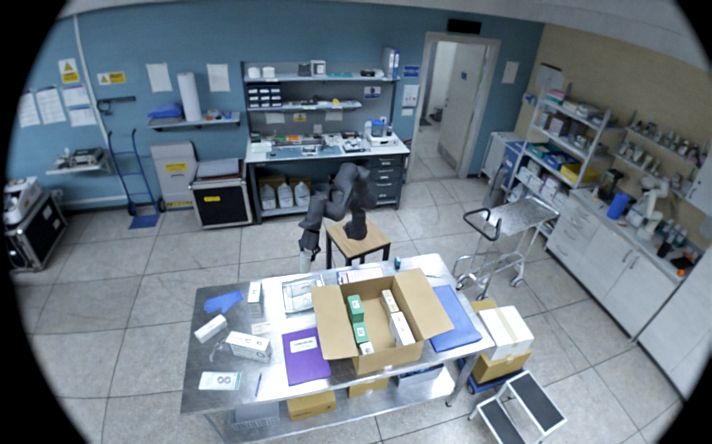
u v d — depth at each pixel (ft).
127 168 12.191
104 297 9.340
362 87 12.966
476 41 13.161
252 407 6.597
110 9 9.013
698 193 7.821
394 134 13.290
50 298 8.932
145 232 12.021
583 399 7.837
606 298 10.093
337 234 8.326
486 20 12.784
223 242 11.953
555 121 12.174
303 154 11.742
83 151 10.745
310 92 12.515
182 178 12.856
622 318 9.515
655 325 8.509
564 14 10.686
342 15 11.322
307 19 11.087
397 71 12.897
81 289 9.449
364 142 13.193
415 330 5.590
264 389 4.965
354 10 11.328
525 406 6.345
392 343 5.831
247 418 6.394
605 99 11.284
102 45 9.541
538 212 9.753
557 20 11.039
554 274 11.774
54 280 9.547
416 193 15.814
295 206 13.403
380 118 13.937
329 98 12.858
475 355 6.223
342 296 6.314
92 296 9.299
